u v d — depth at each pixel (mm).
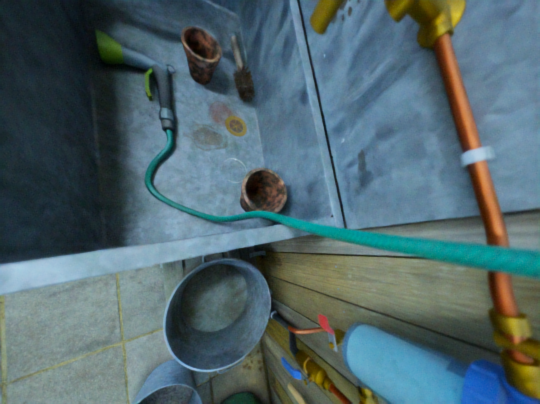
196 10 604
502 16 180
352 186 360
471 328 239
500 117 188
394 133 280
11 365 656
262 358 1089
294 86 445
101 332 780
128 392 789
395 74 270
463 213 221
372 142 313
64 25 357
